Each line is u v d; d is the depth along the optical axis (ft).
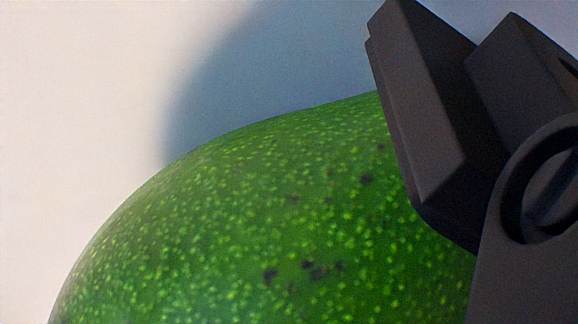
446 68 0.267
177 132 0.438
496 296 0.181
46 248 0.489
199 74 0.412
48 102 0.411
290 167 0.341
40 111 0.414
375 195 0.329
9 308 0.525
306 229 0.323
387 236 0.322
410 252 0.322
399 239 0.323
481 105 0.259
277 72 0.419
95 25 0.383
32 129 0.422
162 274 0.328
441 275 0.325
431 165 0.217
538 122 0.233
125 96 0.415
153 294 0.326
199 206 0.340
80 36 0.386
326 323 0.311
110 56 0.396
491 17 0.413
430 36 0.288
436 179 0.212
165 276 0.327
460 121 0.229
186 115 0.430
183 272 0.325
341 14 0.399
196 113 0.430
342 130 0.355
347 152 0.343
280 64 0.415
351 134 0.352
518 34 0.267
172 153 0.449
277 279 0.315
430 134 0.227
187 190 0.351
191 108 0.427
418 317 0.319
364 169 0.336
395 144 0.250
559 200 0.182
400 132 0.242
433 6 0.403
